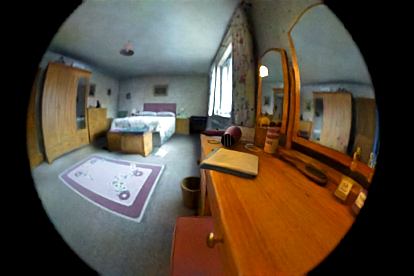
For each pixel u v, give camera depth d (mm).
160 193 1039
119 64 2402
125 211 656
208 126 3625
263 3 368
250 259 53
